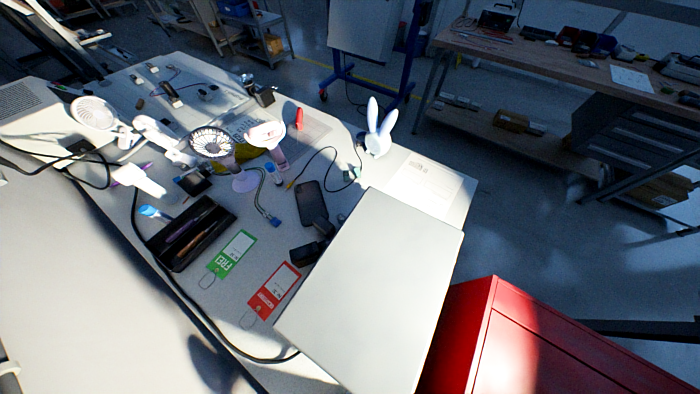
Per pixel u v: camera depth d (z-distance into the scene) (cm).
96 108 59.8
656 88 103.1
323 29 372.9
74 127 61.1
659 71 115.4
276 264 48.4
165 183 61.1
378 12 147.1
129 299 37.1
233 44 328.4
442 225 34.8
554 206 161.9
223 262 48.3
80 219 49.3
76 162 65.2
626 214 158.9
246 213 55.9
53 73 270.5
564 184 175.2
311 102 236.9
